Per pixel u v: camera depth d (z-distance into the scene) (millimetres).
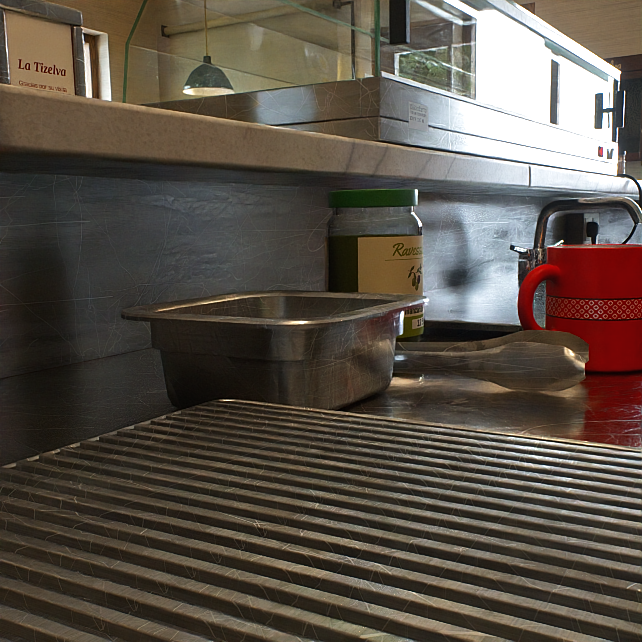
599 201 1527
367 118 904
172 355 508
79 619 203
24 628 197
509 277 1595
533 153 1368
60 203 690
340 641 190
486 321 810
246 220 912
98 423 495
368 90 899
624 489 283
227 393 492
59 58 800
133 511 271
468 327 810
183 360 505
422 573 227
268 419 400
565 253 623
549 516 263
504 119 1238
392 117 922
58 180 687
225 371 489
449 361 578
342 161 801
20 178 655
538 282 623
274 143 701
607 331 613
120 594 211
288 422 385
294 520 261
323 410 413
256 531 256
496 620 194
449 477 304
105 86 5250
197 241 842
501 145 1233
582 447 335
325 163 774
